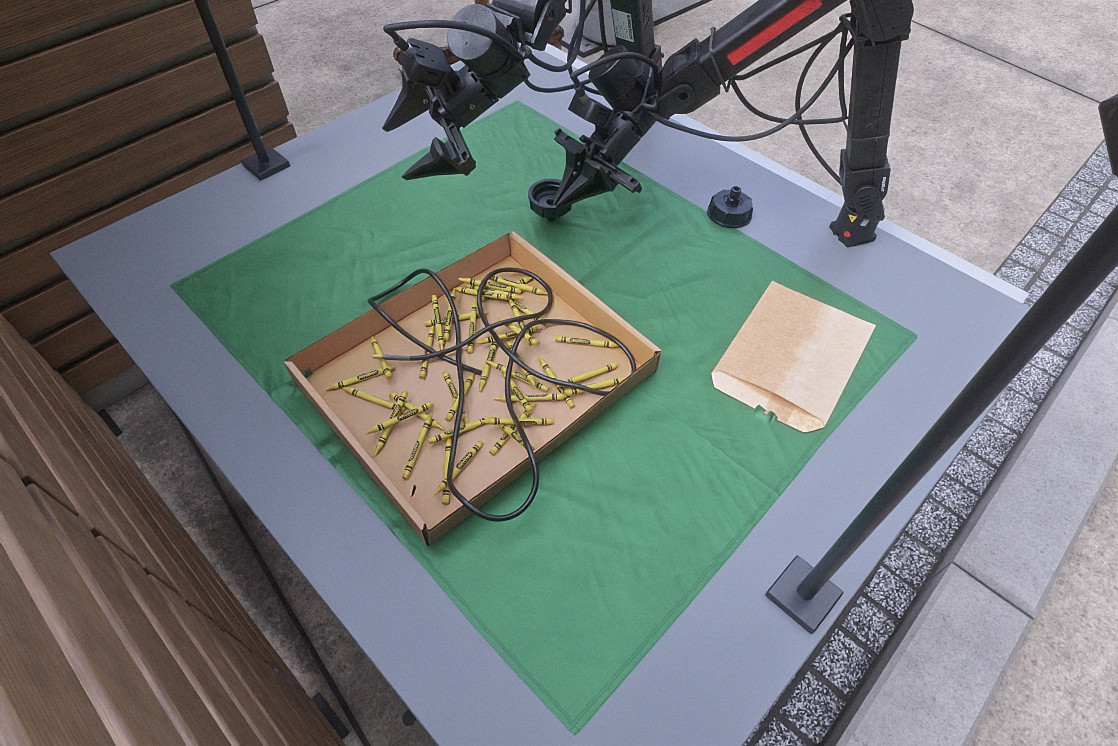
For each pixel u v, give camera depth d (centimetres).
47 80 132.4
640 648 70.5
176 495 170.1
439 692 67.9
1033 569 147.4
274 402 88.8
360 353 93.5
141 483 142.9
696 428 87.0
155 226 109.3
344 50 302.5
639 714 66.8
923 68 298.4
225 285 101.4
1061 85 291.2
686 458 84.3
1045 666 147.6
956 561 149.3
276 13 322.6
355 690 143.3
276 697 96.0
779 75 293.6
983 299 101.4
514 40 79.0
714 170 119.7
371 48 303.8
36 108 133.7
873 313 99.4
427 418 85.4
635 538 77.9
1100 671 147.1
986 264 223.7
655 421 87.6
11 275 147.5
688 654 70.3
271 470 82.8
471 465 83.1
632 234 109.2
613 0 104.4
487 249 101.6
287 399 89.0
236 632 109.6
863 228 105.2
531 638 71.0
